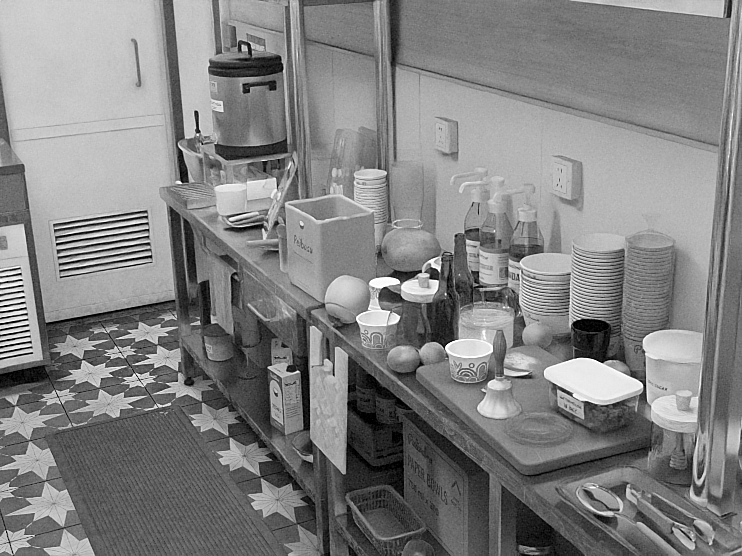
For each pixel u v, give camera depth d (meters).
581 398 1.901
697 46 2.009
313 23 3.626
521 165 2.605
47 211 4.462
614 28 2.216
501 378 1.990
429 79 2.947
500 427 1.953
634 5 1.667
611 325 2.221
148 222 4.669
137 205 4.621
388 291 2.500
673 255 2.092
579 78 2.350
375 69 3.165
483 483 2.435
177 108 4.493
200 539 3.014
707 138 2.026
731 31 1.495
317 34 3.611
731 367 1.609
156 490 3.272
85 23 4.309
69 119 4.392
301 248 2.688
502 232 2.737
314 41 3.629
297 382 3.142
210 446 3.536
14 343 3.946
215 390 3.940
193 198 3.513
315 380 2.588
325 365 2.508
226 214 3.388
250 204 3.519
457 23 2.777
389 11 3.052
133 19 4.386
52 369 4.161
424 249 2.780
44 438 3.624
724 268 1.599
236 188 3.401
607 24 2.234
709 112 2.010
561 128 2.429
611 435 1.913
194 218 3.409
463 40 2.764
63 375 4.105
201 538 3.022
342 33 3.428
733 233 1.557
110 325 4.579
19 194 3.793
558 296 2.334
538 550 2.376
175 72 4.445
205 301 3.794
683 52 2.045
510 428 1.948
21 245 3.851
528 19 2.487
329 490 2.740
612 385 1.935
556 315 2.348
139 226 4.667
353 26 3.345
